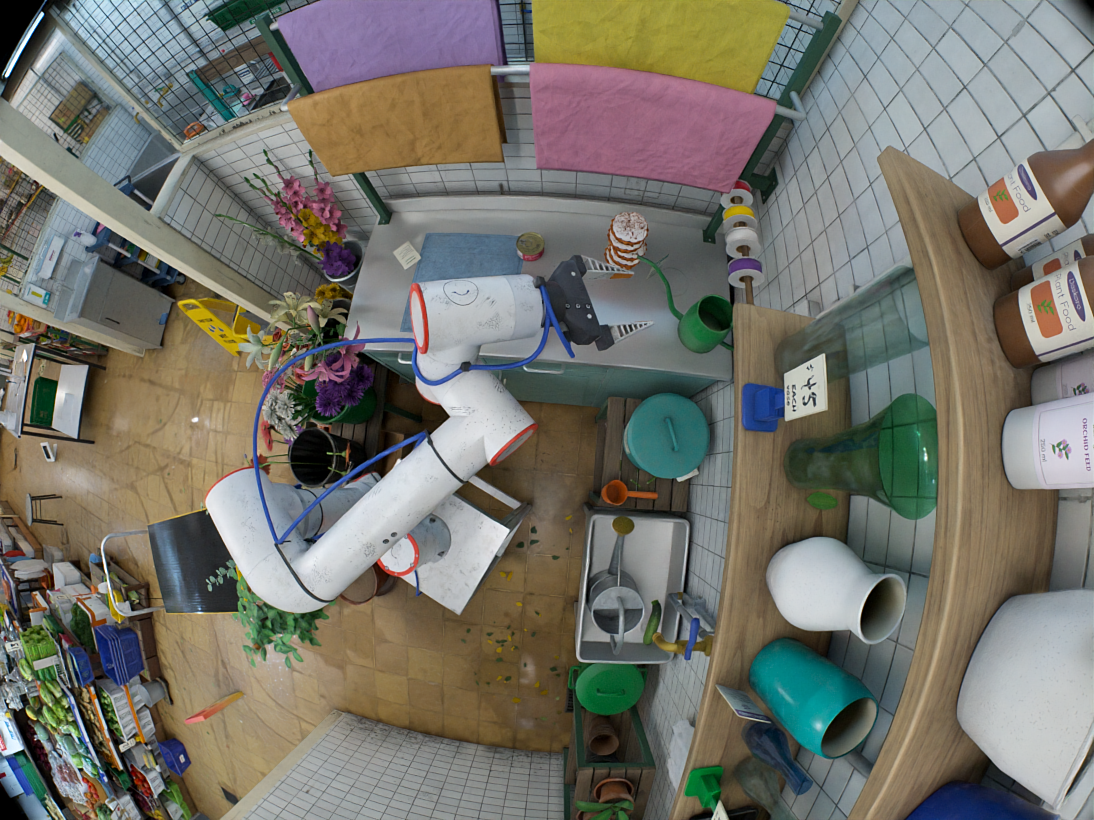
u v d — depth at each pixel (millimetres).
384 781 1156
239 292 1026
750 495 498
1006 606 133
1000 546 147
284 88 1419
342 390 953
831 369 523
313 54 416
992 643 123
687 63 477
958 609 143
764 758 438
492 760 1481
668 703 1144
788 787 419
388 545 442
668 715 1114
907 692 150
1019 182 104
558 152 667
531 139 797
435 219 1041
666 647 753
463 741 1602
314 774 1042
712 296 872
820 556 381
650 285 1014
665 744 1064
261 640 850
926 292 184
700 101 489
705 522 1133
